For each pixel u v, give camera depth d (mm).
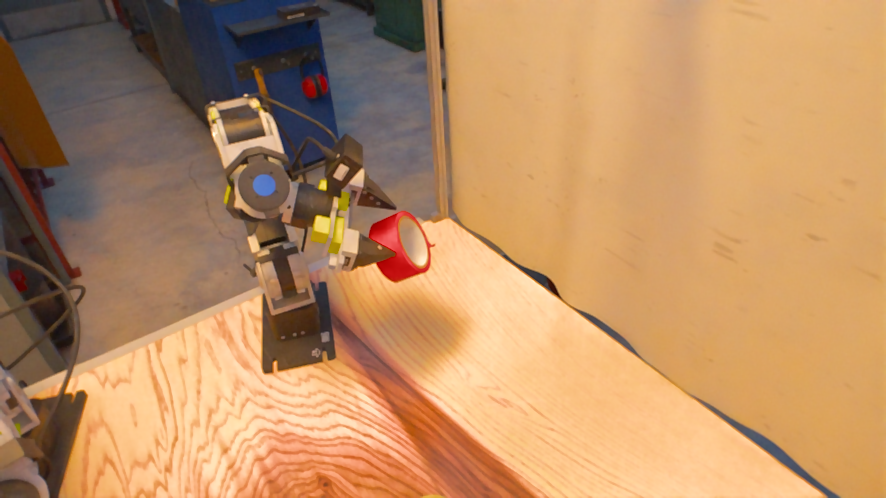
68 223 2966
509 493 799
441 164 1262
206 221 2907
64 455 876
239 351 1043
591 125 870
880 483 714
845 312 674
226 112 780
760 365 794
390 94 4082
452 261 1216
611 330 2158
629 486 798
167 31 3682
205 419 928
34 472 605
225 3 2575
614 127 844
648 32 739
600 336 1023
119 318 2364
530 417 897
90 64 5005
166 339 1078
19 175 2304
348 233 790
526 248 1159
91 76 4754
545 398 924
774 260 712
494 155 1129
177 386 986
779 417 812
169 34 3664
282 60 2832
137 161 3478
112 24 6015
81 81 4671
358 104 3973
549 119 967
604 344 1008
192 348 1056
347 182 774
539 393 932
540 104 964
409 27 4701
